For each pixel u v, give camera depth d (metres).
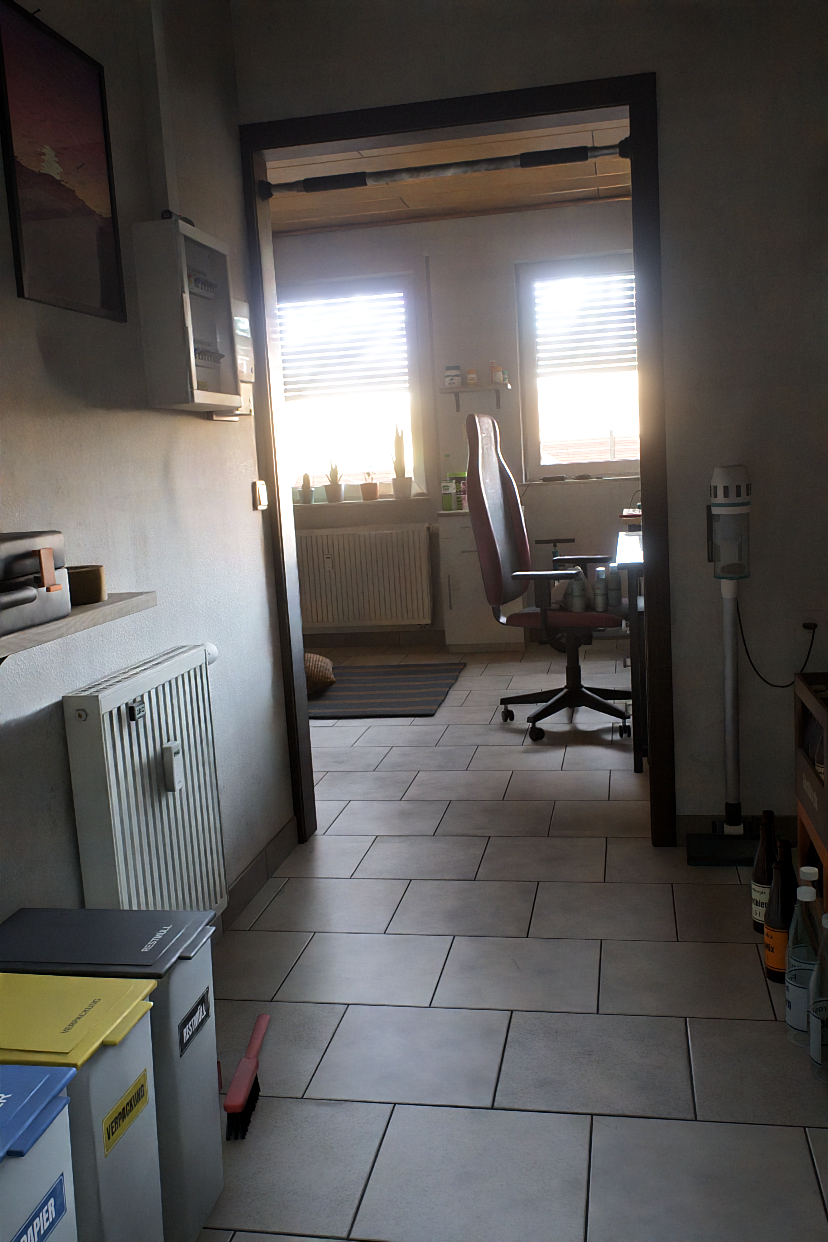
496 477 4.584
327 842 3.307
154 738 2.136
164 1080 1.532
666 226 2.854
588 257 6.336
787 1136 1.780
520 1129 1.842
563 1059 2.046
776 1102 1.873
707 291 2.860
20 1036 1.343
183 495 2.560
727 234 2.829
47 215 1.975
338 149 3.062
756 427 2.888
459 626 6.309
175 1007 1.547
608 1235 1.581
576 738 4.325
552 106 2.848
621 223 6.150
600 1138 1.805
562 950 2.494
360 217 6.239
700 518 2.951
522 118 2.883
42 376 1.957
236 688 2.861
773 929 2.264
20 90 1.898
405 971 2.439
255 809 2.973
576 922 2.637
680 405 2.916
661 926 2.586
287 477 3.248
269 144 3.002
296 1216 1.662
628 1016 2.186
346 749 4.375
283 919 2.761
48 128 1.988
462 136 3.011
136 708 2.032
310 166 5.118
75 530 2.056
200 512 2.659
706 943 2.484
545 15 2.832
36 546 1.320
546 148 5.062
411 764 4.101
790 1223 1.582
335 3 2.926
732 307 2.854
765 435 2.887
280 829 3.175
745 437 2.897
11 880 1.811
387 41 2.916
